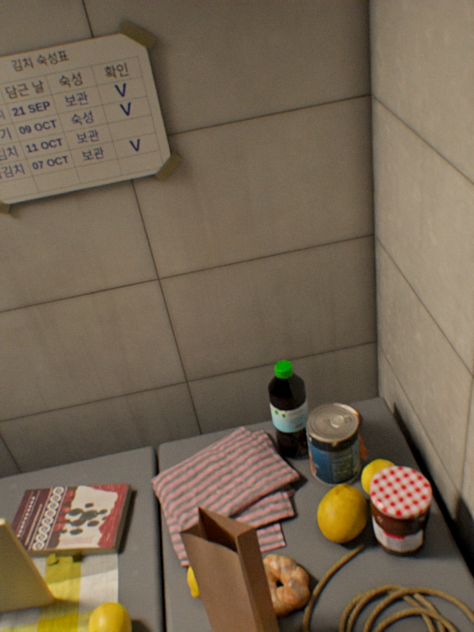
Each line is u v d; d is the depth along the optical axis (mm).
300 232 1089
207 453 1108
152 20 860
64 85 888
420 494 879
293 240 1097
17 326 1117
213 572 749
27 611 952
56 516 1064
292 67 924
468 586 880
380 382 1309
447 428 935
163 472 1087
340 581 915
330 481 1050
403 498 878
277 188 1034
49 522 1056
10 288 1070
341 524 930
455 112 683
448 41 663
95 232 1033
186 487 1054
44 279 1070
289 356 1251
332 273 1149
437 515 979
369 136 1004
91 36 860
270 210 1056
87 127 927
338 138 999
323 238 1103
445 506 1029
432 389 968
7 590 922
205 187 1015
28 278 1064
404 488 892
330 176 1035
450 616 851
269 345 1227
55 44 859
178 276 1105
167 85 913
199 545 726
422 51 737
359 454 1058
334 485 1054
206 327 1179
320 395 1327
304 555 958
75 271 1070
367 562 933
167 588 950
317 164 1020
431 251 846
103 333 1153
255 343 1219
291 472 1063
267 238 1087
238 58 905
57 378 1199
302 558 955
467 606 858
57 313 1113
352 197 1064
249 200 1040
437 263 833
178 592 940
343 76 943
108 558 1006
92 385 1221
